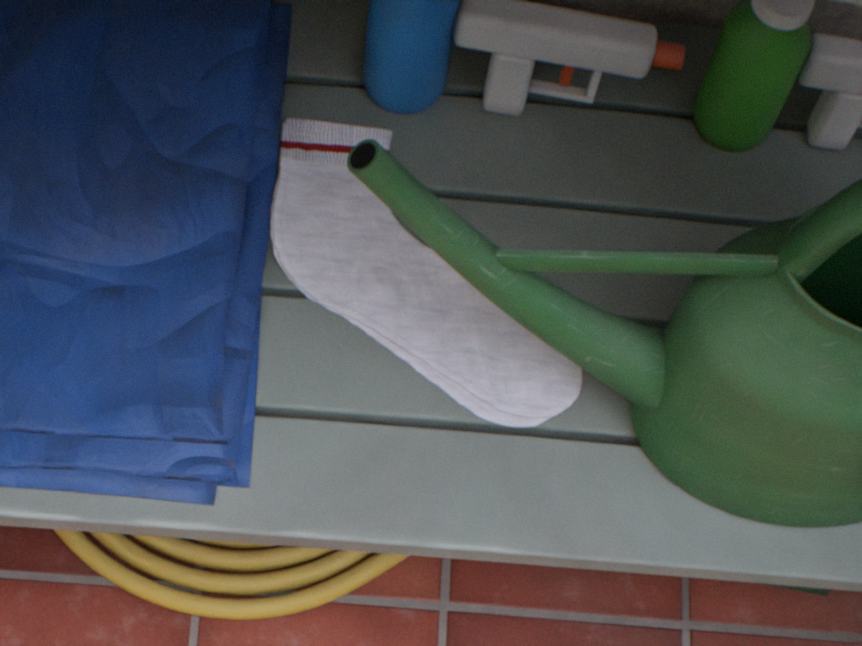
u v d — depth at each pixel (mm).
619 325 908
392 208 791
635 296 1036
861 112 1030
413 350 1015
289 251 1035
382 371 1014
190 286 1022
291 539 983
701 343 868
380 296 1027
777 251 821
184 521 980
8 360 1003
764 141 1079
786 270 812
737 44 977
